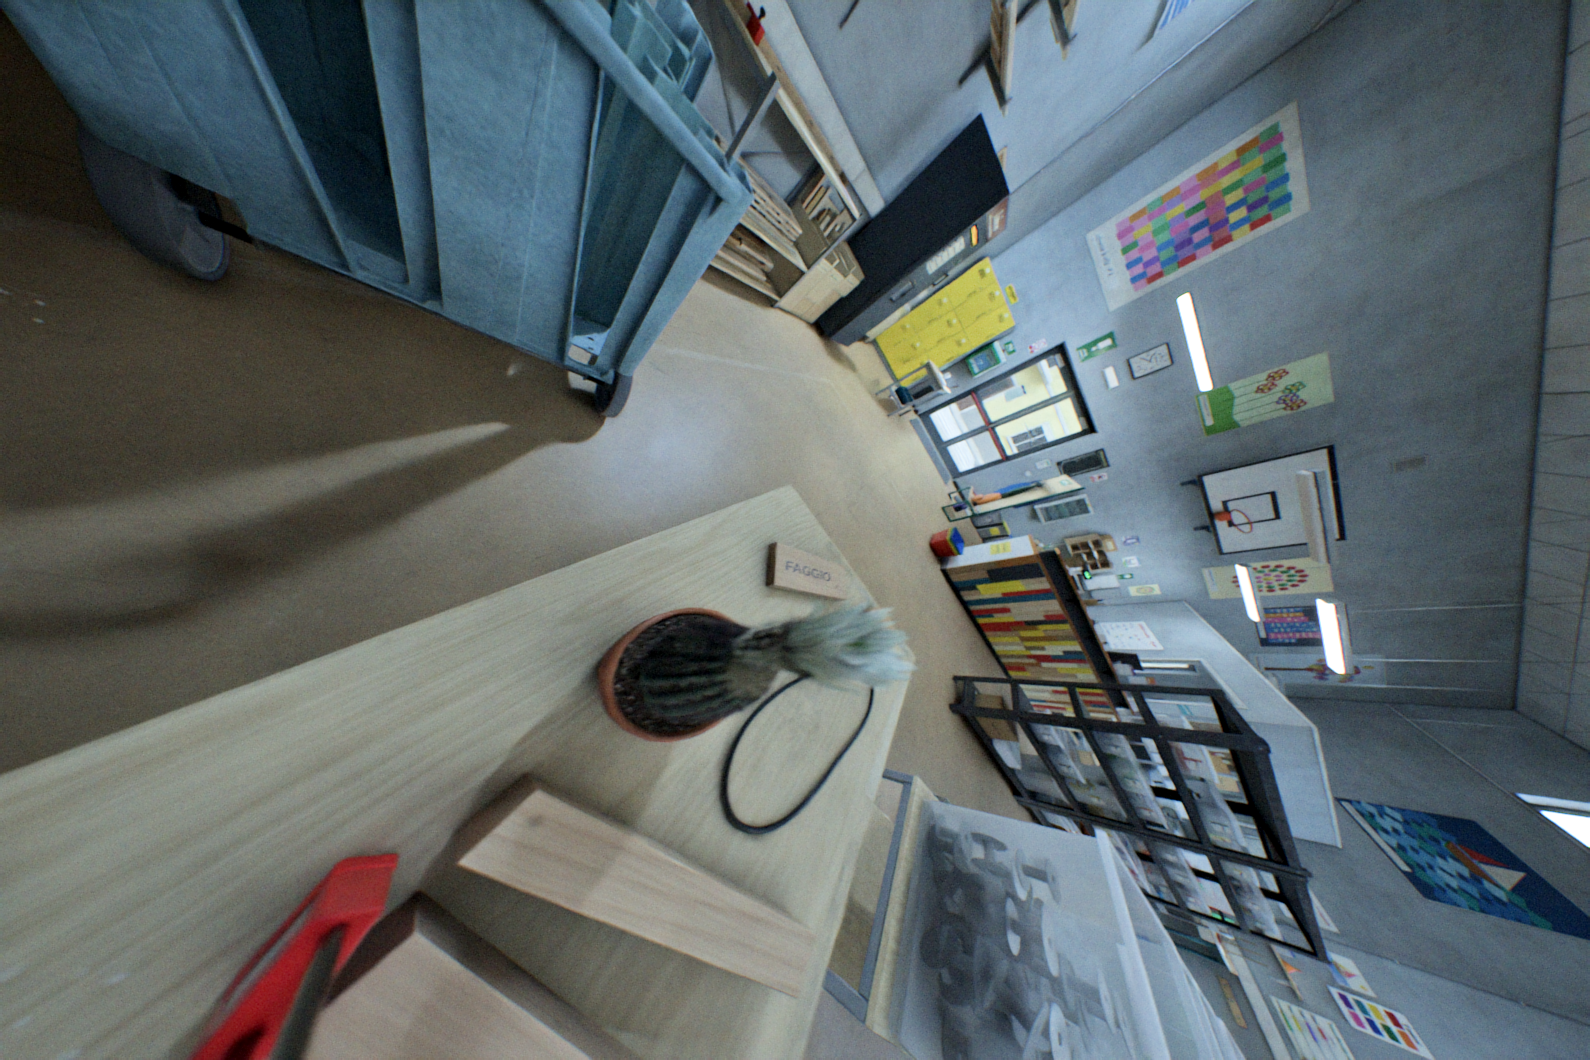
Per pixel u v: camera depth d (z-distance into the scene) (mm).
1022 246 4140
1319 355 3637
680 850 214
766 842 260
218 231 591
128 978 98
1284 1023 3317
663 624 199
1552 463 3330
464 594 697
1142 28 2051
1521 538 3763
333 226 528
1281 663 5629
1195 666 6389
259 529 542
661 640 178
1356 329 3446
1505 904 3421
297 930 102
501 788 166
